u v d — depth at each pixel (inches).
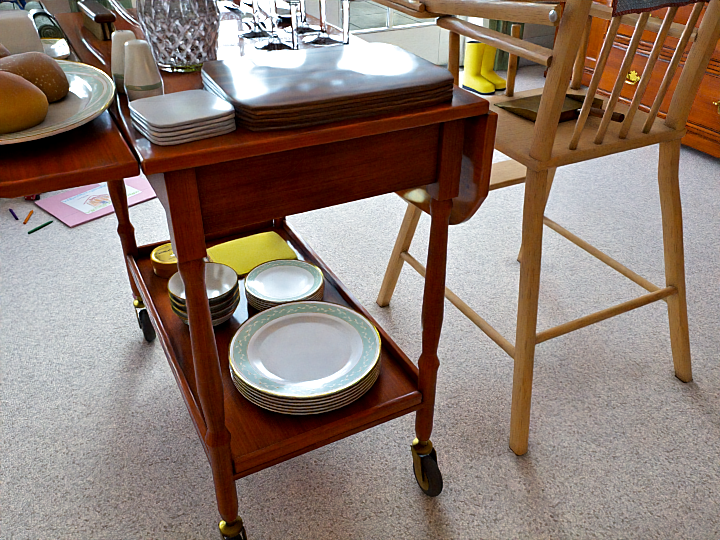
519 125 50.56
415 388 45.37
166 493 48.09
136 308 67.23
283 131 29.40
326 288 55.62
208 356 33.65
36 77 30.30
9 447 51.71
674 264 54.51
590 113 50.07
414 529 45.73
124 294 69.32
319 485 48.76
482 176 35.67
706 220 84.66
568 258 76.44
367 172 33.15
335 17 126.76
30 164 26.01
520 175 65.28
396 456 51.15
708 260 76.39
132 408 55.28
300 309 49.56
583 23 39.52
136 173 26.65
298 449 40.57
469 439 52.72
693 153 103.39
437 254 38.08
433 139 34.11
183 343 49.24
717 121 97.27
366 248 77.88
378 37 133.03
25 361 60.23
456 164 35.19
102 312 66.61
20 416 54.48
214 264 52.20
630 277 60.07
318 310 49.51
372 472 49.82
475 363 60.54
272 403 42.04
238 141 28.32
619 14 39.36
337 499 47.74
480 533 45.54
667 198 52.63
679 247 53.93
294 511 46.85
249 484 48.79
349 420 41.59
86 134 28.75
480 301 68.92
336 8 126.00
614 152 47.79
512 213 85.85
